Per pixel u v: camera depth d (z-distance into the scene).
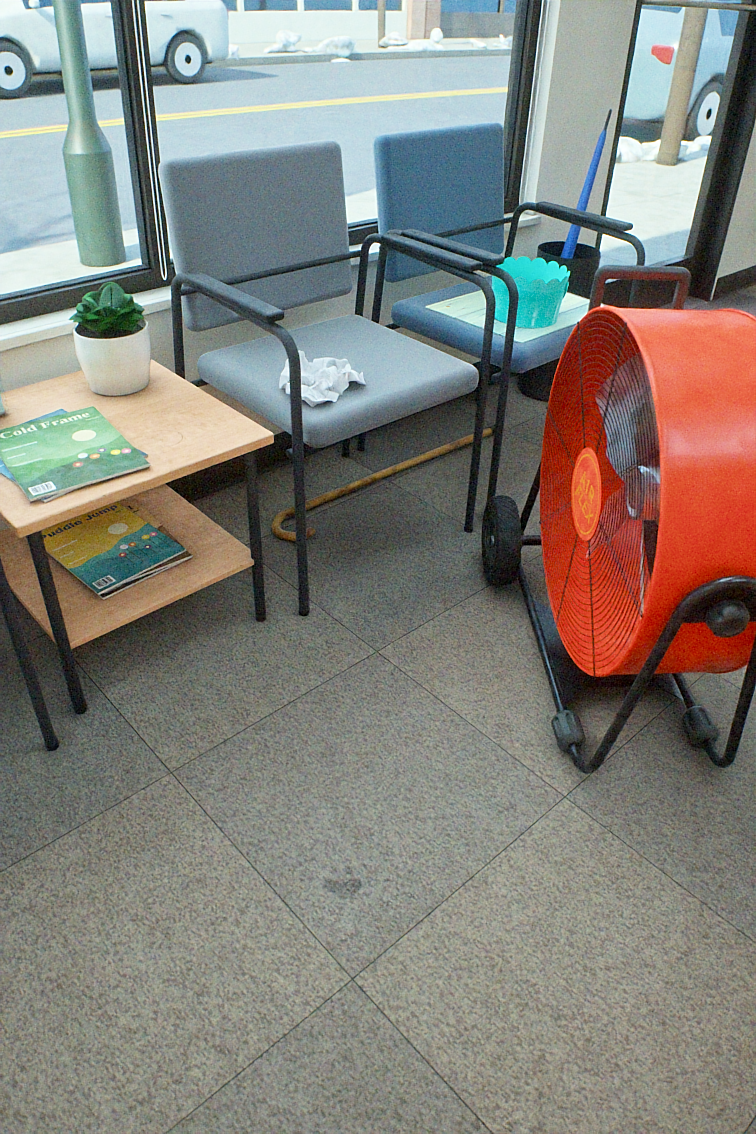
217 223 1.742
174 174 1.645
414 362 1.822
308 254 1.919
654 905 1.280
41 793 1.416
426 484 2.298
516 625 1.822
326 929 1.234
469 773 1.485
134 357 1.603
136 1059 1.072
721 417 1.156
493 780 1.474
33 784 1.431
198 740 1.527
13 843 1.333
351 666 1.706
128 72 1.645
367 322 2.015
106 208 3.690
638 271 1.451
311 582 1.924
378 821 1.396
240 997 1.146
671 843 1.374
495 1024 1.126
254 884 1.292
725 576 1.154
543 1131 1.017
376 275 2.094
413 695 1.639
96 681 1.641
